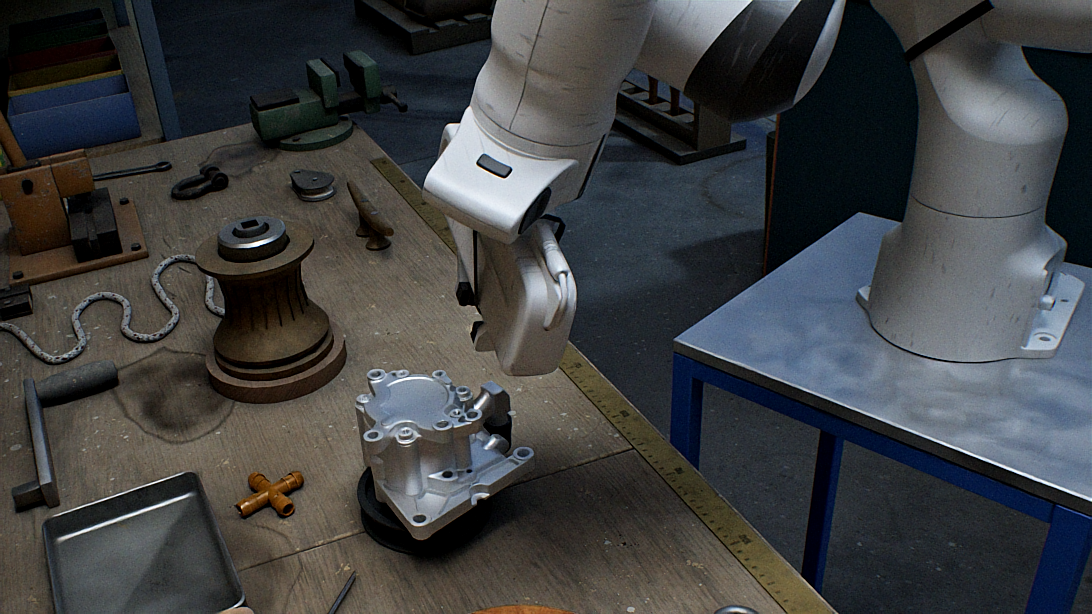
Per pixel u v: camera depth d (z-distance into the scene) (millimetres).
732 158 3720
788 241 2695
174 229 1553
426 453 843
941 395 920
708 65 589
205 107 5075
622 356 2721
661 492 911
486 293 686
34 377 1227
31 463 1075
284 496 952
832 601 1931
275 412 1097
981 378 933
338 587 862
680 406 1088
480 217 588
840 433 945
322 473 996
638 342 2769
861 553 2023
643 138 3927
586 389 1057
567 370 1091
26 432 1127
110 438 1096
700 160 3742
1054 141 865
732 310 1086
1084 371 923
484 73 608
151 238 1535
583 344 2796
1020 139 857
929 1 857
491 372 1108
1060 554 828
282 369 1107
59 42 2632
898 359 974
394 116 4599
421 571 865
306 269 1380
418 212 1488
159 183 1726
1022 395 906
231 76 5483
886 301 1006
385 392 879
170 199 1659
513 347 645
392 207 1518
